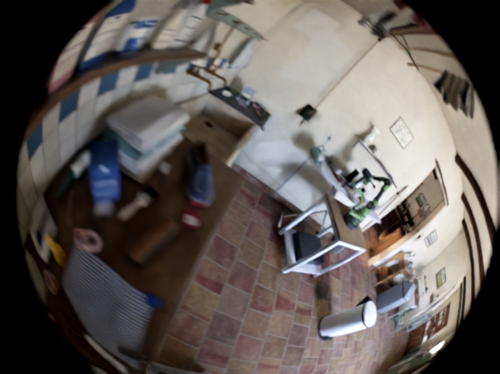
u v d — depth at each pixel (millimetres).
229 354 962
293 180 2215
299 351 1221
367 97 1400
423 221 2092
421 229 2065
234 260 1588
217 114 1434
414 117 1271
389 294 2179
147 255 416
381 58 1039
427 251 2267
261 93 1694
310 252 1816
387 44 856
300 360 1138
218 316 1168
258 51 1409
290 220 2371
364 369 1118
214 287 1321
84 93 247
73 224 288
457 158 1062
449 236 1853
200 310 1128
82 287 211
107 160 332
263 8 717
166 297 380
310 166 2051
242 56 1109
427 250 2253
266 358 1054
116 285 306
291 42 1273
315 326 1515
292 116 1768
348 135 1714
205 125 1377
